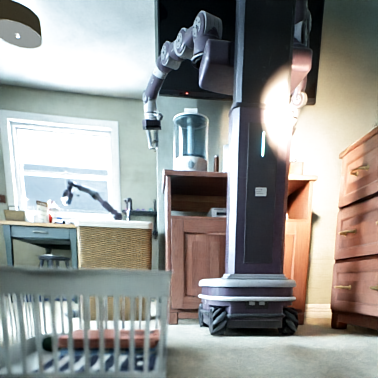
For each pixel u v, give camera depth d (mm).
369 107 2521
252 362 1147
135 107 5107
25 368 766
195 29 1732
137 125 5139
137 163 5202
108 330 1267
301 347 1432
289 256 2133
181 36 1836
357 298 1786
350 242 1853
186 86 2284
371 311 1664
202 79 1754
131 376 786
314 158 2526
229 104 2423
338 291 1965
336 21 2429
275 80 1587
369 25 2453
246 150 1594
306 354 1291
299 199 2240
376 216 1645
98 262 2242
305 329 2000
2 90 4927
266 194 1629
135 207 5278
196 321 2344
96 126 5080
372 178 1687
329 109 2494
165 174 1995
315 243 2608
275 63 1579
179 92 2284
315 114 2489
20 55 4296
